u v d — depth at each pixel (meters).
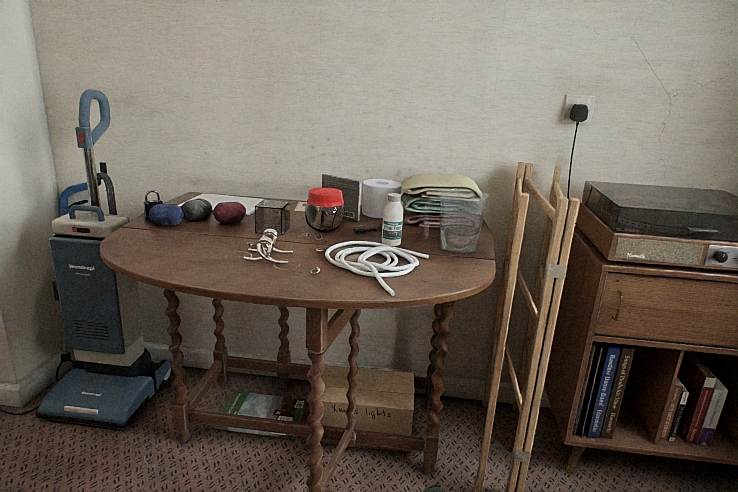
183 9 1.646
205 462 1.599
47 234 1.873
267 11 1.617
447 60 1.599
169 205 1.427
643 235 1.330
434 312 1.769
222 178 1.818
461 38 1.573
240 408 1.843
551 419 1.877
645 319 1.411
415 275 1.182
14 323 1.753
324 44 1.628
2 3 1.594
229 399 1.898
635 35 1.513
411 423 1.640
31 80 1.736
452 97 1.633
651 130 1.592
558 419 1.642
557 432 1.811
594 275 1.425
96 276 1.660
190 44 1.679
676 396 1.526
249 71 1.684
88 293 1.685
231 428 1.742
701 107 1.554
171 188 1.854
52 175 1.872
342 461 1.631
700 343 1.414
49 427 1.714
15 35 1.654
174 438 1.693
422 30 1.579
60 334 1.989
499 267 1.799
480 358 1.925
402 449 1.677
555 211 1.262
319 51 1.637
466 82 1.613
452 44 1.582
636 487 1.586
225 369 1.956
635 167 1.634
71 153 1.857
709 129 1.571
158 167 1.834
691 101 1.552
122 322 1.733
